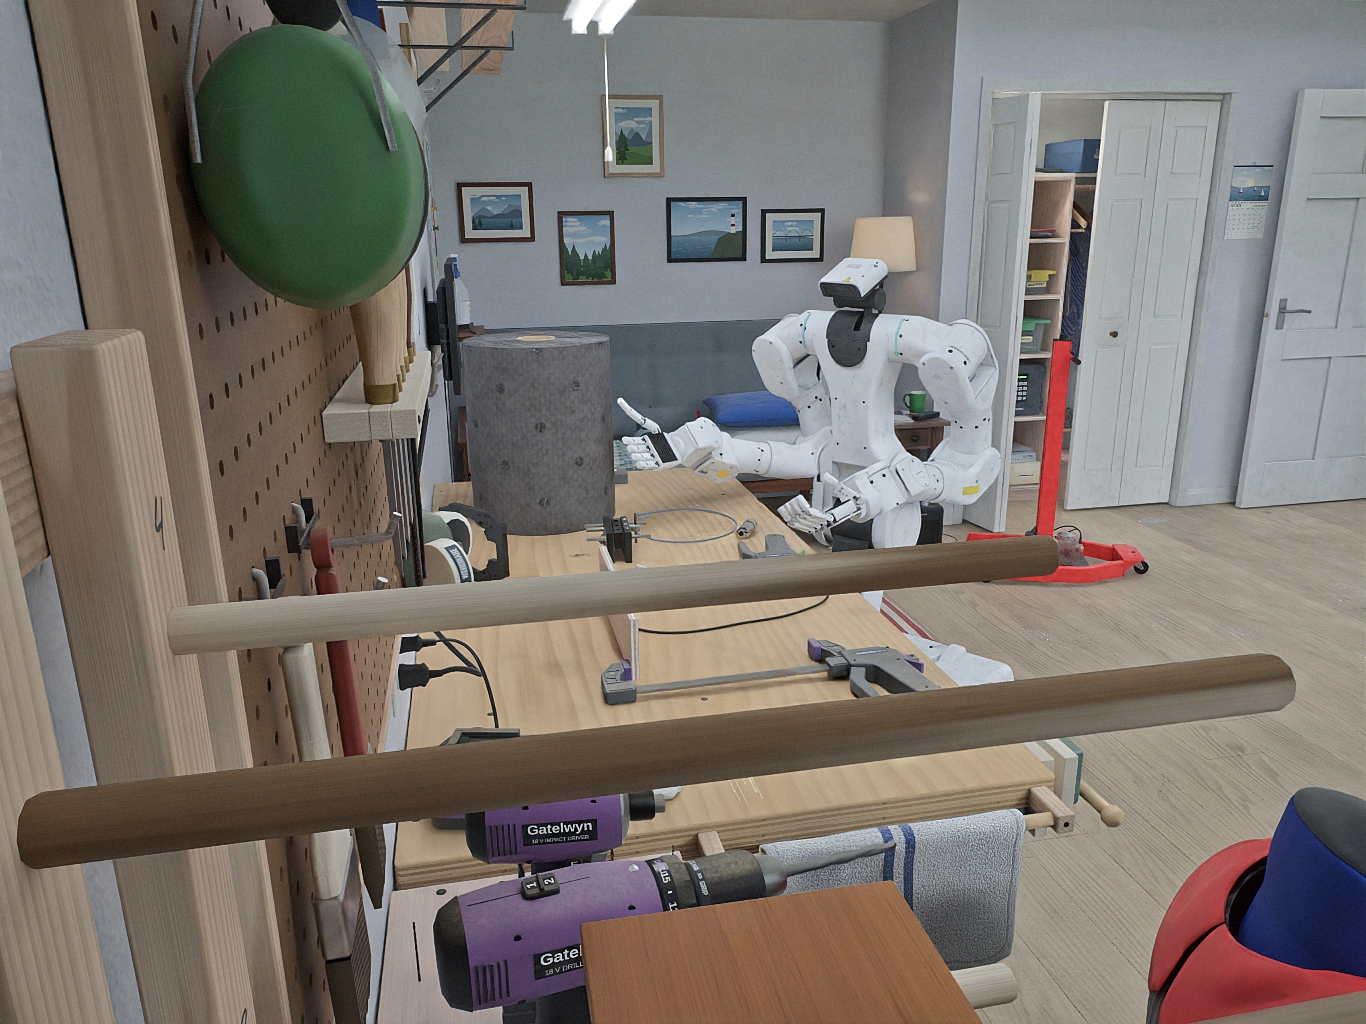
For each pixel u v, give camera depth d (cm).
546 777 18.4
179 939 26.3
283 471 48.8
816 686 139.9
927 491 201.4
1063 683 20.8
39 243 28.5
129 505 23.2
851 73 502.7
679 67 485.1
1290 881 69.7
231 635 25.5
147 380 25.1
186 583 33.9
